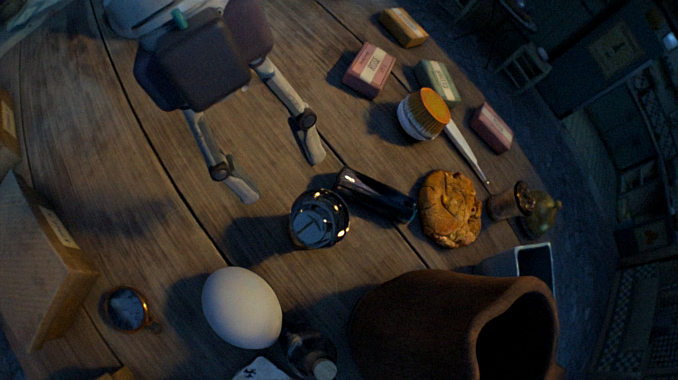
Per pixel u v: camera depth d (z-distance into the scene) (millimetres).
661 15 701
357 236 297
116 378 151
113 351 181
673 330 861
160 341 203
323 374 153
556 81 1920
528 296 145
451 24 1862
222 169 140
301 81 335
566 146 2040
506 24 1785
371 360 178
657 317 1052
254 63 104
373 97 351
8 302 100
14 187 129
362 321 210
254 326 185
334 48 370
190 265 236
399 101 375
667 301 1148
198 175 263
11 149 163
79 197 211
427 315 152
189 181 259
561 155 1944
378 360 171
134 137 250
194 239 244
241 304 186
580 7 1172
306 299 261
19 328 98
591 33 1359
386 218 314
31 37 212
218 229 255
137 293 201
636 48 1051
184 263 235
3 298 97
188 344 212
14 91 190
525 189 336
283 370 226
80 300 176
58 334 148
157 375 190
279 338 241
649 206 1930
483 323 110
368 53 348
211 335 222
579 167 2048
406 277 216
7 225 118
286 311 252
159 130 262
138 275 215
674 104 1525
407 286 198
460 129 400
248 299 190
